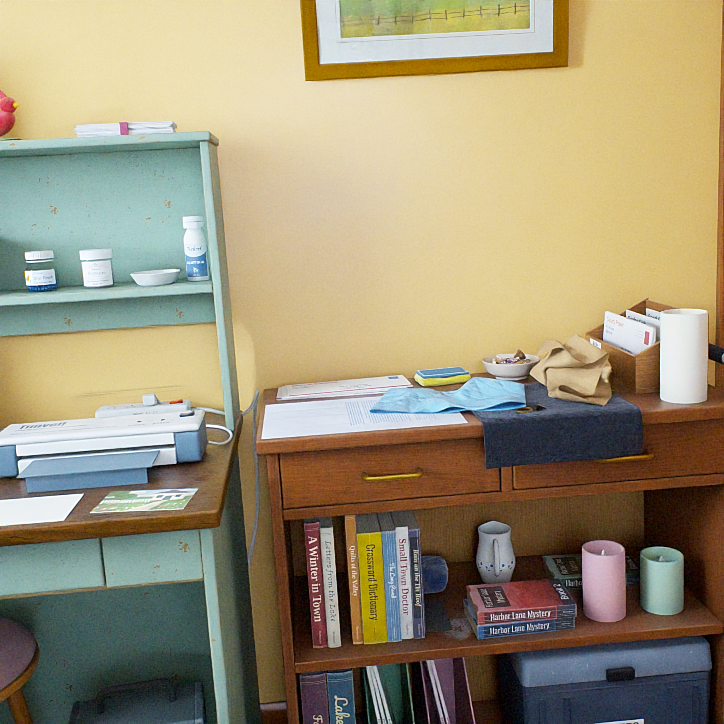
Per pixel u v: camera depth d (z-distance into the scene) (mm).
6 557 1226
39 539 1194
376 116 1736
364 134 1740
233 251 1761
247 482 1850
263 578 1892
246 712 1567
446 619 1606
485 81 1741
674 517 1717
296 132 1729
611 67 1755
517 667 1590
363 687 1710
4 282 1700
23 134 1690
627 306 1847
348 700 1541
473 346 1836
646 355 1545
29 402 1783
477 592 1606
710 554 1573
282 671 1934
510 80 1744
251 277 1773
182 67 1691
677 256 1836
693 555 1644
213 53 1691
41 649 1815
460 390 1581
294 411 1573
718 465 1486
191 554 1249
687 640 1587
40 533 1193
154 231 1705
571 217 1803
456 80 1736
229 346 1641
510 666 1655
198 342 1789
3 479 1413
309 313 1796
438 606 1657
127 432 1408
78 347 1771
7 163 1661
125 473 1341
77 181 1677
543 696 1564
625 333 1678
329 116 1729
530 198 1790
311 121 1728
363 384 1725
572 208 1800
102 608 1810
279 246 1767
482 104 1748
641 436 1428
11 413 1784
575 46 1743
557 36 1722
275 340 1800
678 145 1794
